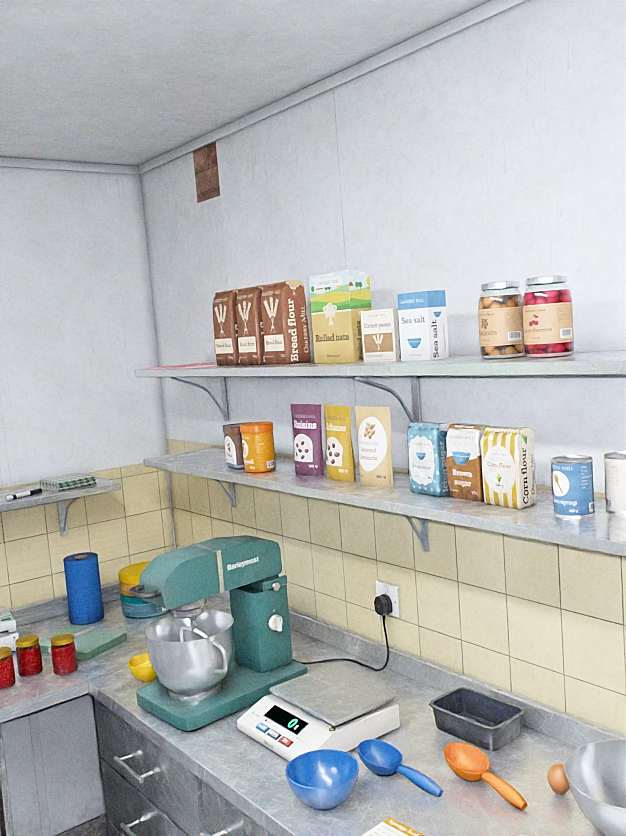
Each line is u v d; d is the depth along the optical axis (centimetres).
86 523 303.2
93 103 225.7
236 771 181.4
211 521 300.4
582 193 164.2
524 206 175.4
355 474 210.1
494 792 166.1
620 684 171.4
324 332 205.0
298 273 240.8
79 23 169.8
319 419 218.0
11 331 284.3
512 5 170.2
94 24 170.8
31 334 288.4
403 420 213.4
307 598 257.9
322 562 249.1
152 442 318.1
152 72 203.6
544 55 167.1
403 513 177.8
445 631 210.6
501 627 195.4
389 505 181.1
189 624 224.7
